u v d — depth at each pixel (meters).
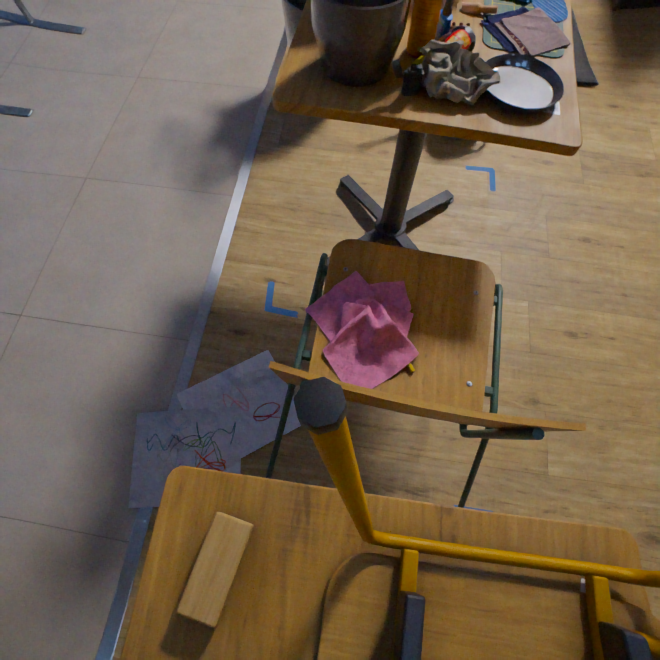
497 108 0.872
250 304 1.519
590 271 1.593
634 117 1.931
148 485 1.271
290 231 1.647
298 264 1.588
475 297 1.022
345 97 0.877
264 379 1.408
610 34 2.167
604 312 1.525
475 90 0.880
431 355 0.961
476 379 0.940
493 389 0.947
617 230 1.671
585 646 0.498
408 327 0.971
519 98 0.877
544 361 1.447
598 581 0.506
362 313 0.944
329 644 0.496
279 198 1.709
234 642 0.504
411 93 0.875
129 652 0.498
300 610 0.519
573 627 0.505
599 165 1.807
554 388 1.410
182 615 0.489
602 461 1.317
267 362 1.432
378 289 1.023
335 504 0.568
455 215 1.687
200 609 0.490
